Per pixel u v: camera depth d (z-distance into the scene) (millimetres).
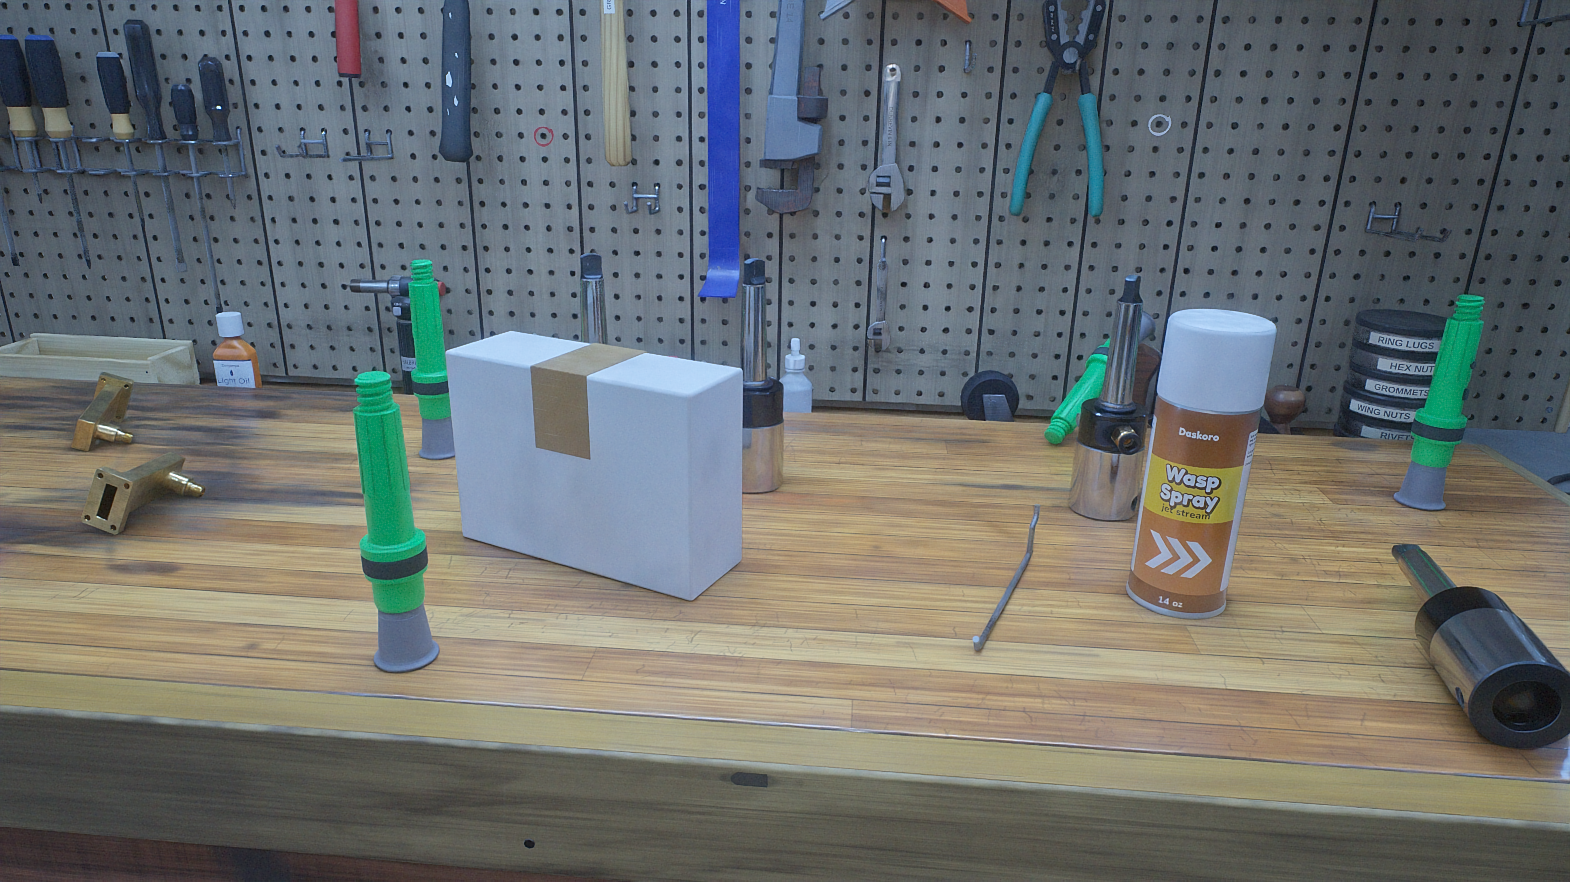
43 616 665
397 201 1189
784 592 711
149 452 945
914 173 1096
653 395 656
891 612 687
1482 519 847
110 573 722
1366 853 517
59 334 1239
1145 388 1089
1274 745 556
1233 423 636
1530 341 1092
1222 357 623
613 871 569
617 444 683
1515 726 556
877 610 689
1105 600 707
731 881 564
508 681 603
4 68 1114
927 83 1064
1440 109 1024
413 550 591
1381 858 517
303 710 574
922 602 700
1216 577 676
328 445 970
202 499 846
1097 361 1030
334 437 991
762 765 537
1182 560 672
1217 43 1024
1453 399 834
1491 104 1018
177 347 1206
